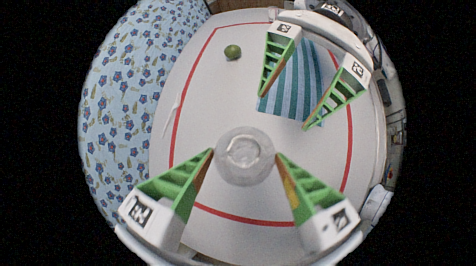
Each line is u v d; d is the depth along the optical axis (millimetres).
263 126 286
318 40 57
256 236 224
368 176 150
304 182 54
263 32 354
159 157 356
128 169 238
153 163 362
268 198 249
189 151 323
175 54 427
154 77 350
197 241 253
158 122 388
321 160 234
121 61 126
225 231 248
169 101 389
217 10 807
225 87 333
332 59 263
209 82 352
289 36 64
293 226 207
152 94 368
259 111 294
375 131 169
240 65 337
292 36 63
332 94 61
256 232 229
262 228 229
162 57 348
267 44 80
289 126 271
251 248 211
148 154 375
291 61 298
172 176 55
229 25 421
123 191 168
